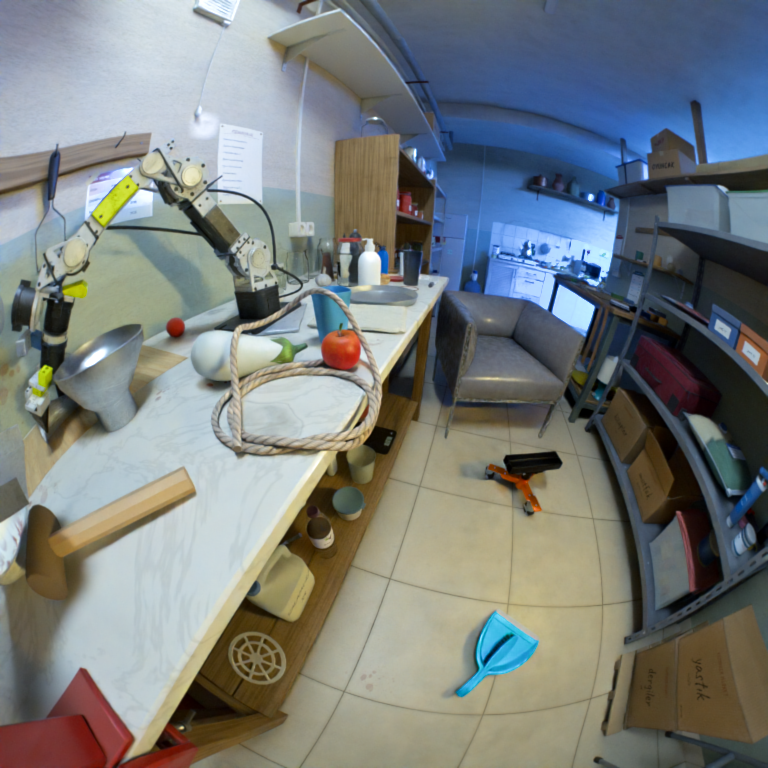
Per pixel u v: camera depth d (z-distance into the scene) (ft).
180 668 0.205
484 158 9.946
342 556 2.531
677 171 1.641
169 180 0.784
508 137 7.826
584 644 1.574
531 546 3.017
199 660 0.270
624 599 1.899
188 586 0.399
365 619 2.291
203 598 0.387
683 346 3.205
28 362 0.527
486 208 11.489
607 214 9.013
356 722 1.123
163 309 1.768
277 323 1.765
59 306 0.488
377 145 3.121
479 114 5.721
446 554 3.028
